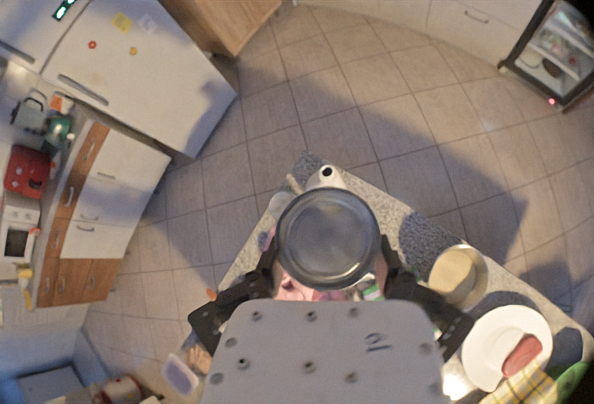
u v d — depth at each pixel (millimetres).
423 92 1283
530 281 821
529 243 873
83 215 1200
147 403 1226
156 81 1093
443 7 985
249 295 120
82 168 1072
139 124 1151
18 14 344
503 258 929
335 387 59
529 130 969
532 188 918
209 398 60
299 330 86
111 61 817
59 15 490
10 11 308
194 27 1482
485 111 1111
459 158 1137
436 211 1137
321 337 81
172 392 1411
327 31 1627
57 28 517
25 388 1099
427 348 67
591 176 697
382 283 134
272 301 107
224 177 1628
